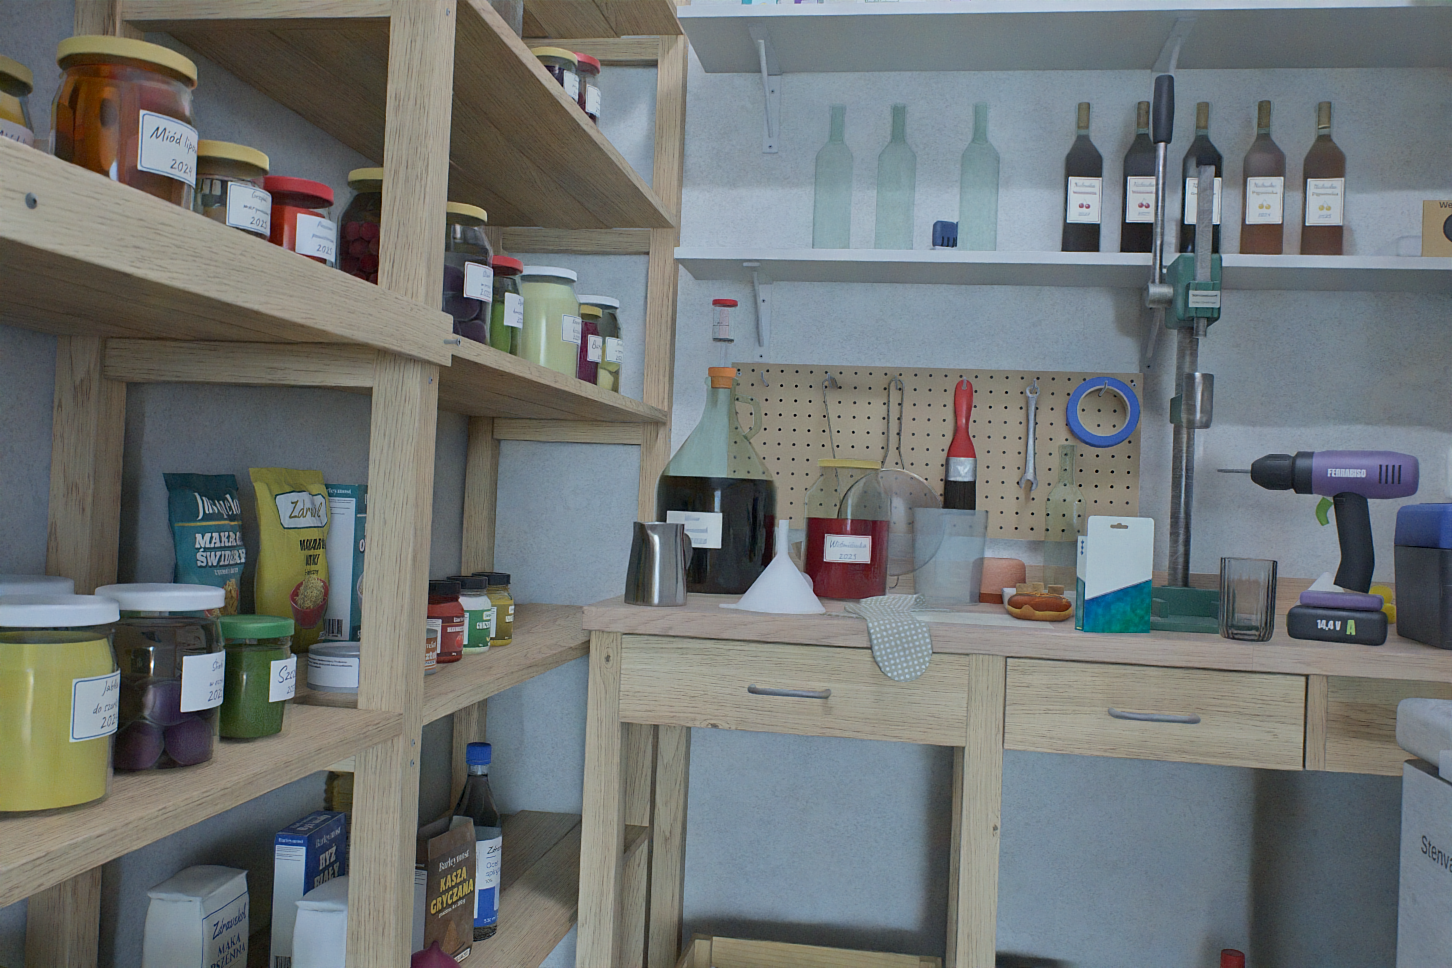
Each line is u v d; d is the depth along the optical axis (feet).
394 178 3.703
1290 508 6.773
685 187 7.314
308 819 4.940
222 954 4.084
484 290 4.424
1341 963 6.684
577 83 5.435
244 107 4.886
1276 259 6.189
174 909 3.993
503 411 6.774
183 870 4.200
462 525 7.356
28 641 2.450
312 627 4.779
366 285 3.219
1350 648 5.058
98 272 2.595
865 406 7.077
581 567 7.357
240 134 4.866
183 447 4.579
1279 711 5.055
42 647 2.394
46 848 2.197
